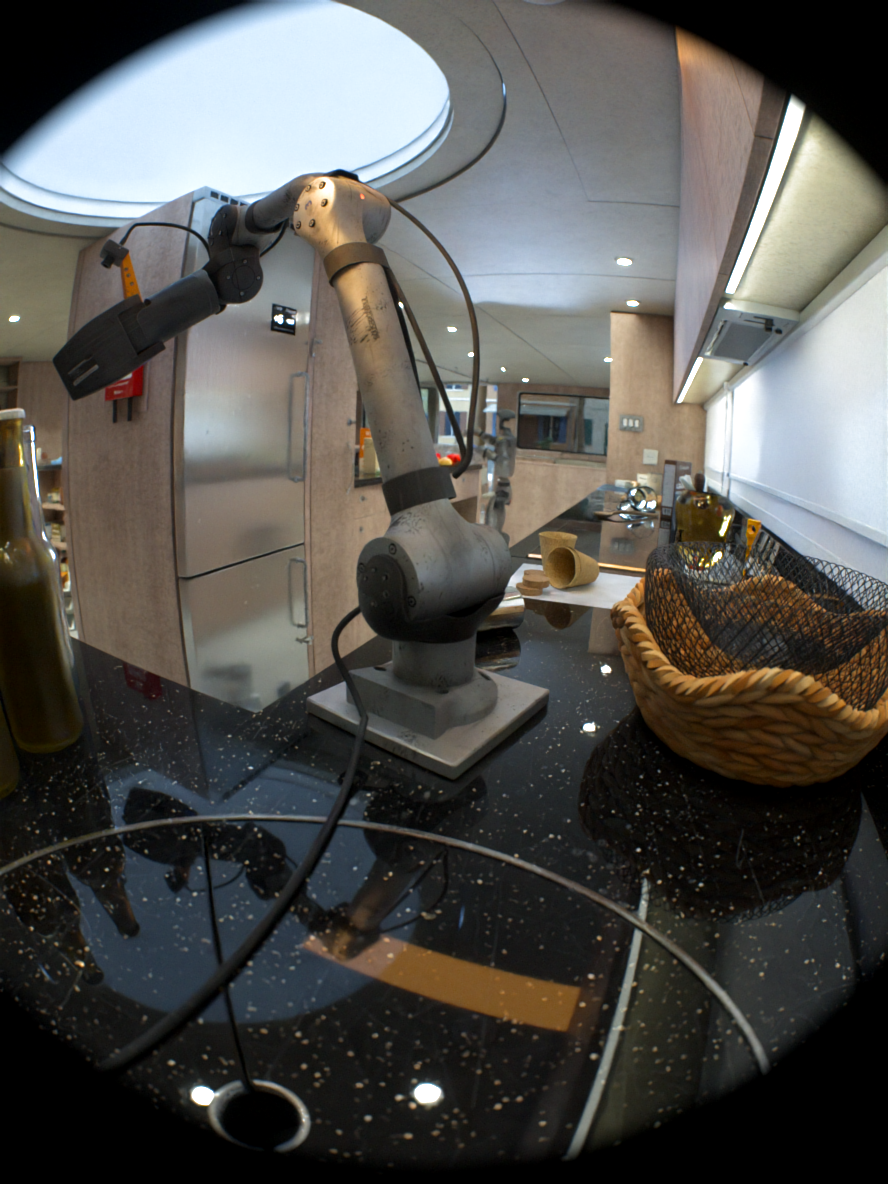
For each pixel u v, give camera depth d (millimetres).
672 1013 157
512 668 538
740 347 1036
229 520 1629
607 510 1799
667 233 1473
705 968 179
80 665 472
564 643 606
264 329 1608
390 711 400
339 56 746
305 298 1764
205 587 1566
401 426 401
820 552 691
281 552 1904
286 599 1966
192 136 1021
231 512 1632
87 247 1452
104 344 480
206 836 275
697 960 186
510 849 284
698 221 776
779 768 295
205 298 546
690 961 186
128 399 1419
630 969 189
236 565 1692
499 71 730
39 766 301
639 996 172
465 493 3927
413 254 2053
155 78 678
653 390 2769
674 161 962
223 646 1671
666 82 623
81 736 352
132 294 520
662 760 370
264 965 191
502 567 426
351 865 268
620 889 245
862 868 212
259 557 1805
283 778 343
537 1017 168
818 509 698
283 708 438
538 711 451
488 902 243
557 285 2386
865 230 331
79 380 477
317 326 1867
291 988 180
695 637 524
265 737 391
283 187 457
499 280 2402
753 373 1270
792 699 265
